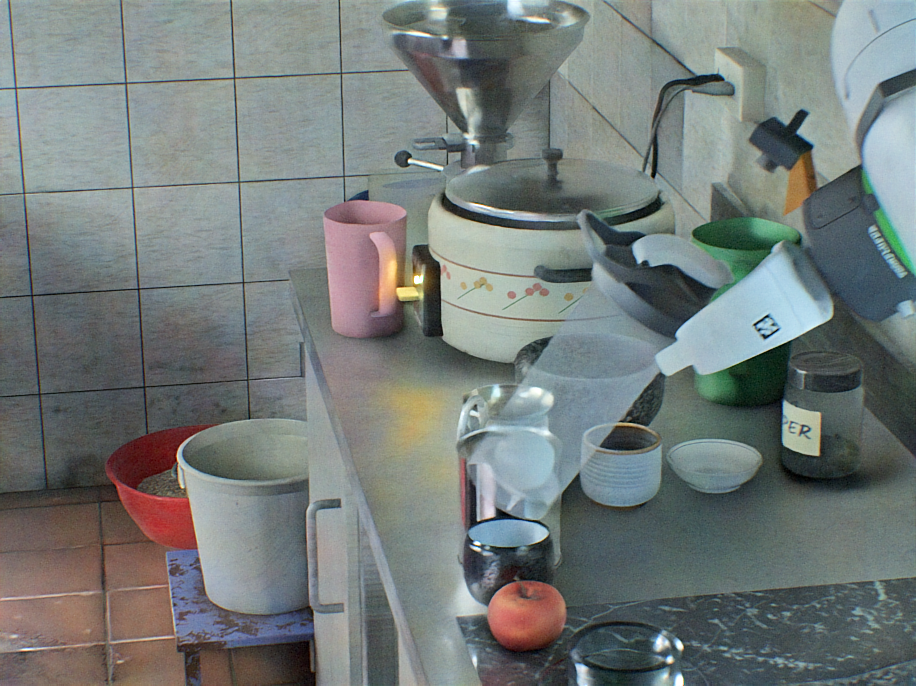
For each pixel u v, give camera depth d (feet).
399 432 8.157
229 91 13.672
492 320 8.589
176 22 13.478
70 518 13.913
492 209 8.533
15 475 14.259
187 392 14.272
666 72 11.202
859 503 7.517
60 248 13.817
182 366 14.208
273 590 11.387
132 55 13.497
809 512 7.451
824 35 8.792
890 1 4.418
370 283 9.035
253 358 14.272
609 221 8.579
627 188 8.695
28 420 14.152
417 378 8.687
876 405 8.231
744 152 9.966
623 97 12.126
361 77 13.784
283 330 14.244
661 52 11.272
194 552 12.173
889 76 4.333
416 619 6.731
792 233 8.387
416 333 9.185
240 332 14.200
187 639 11.202
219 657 12.147
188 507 13.178
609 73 12.411
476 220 8.670
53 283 13.883
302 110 13.789
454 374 8.725
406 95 13.871
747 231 8.524
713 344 4.852
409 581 6.979
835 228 4.864
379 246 8.860
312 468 9.991
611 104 12.414
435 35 10.489
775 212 9.572
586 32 12.908
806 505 7.505
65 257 13.841
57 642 12.334
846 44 4.470
